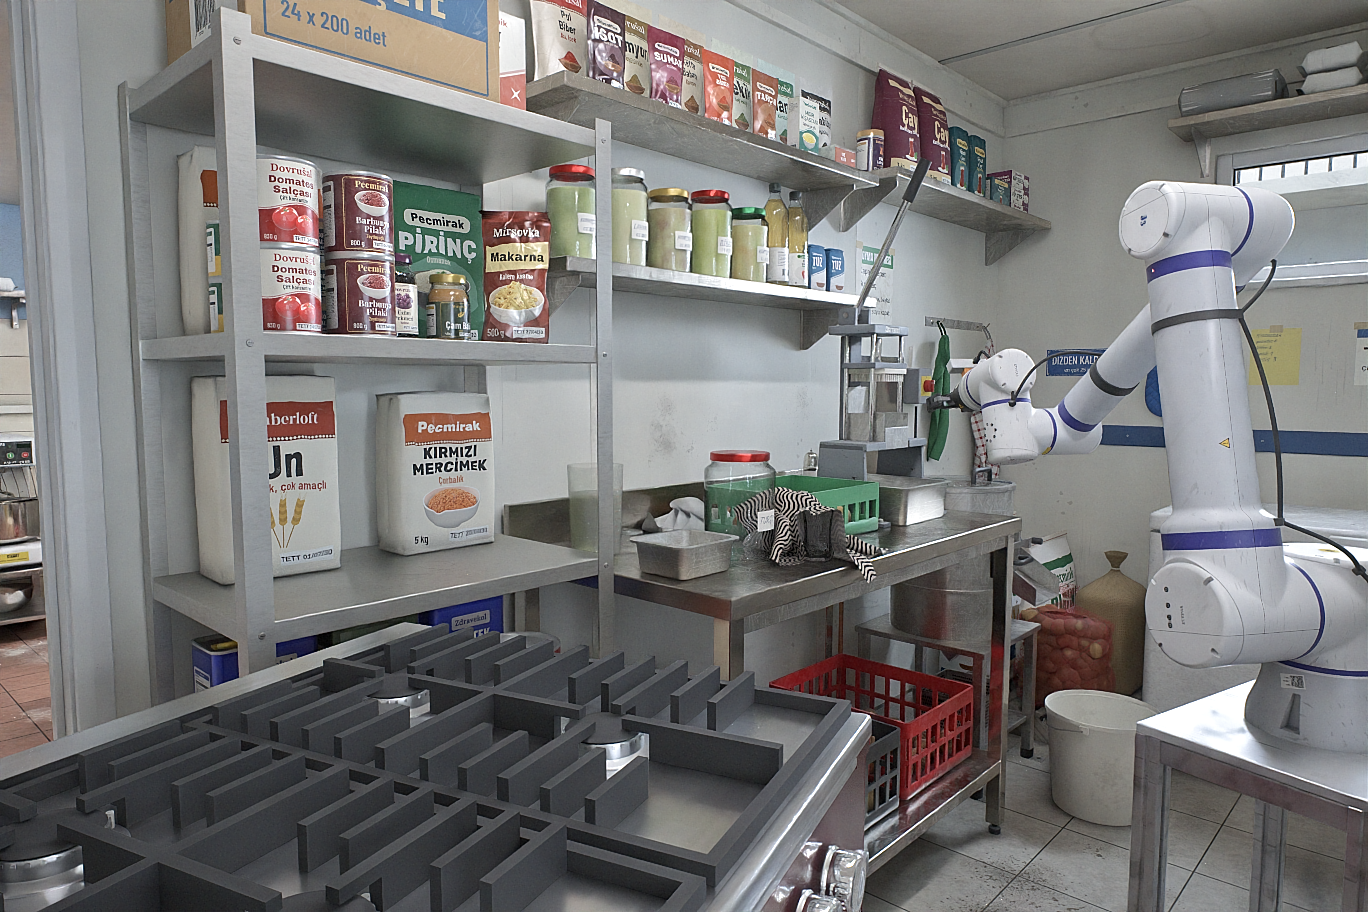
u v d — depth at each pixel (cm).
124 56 135.9
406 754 79.4
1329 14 280.8
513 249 147.8
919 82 317.0
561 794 70.7
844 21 279.6
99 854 61.7
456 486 164.9
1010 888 219.2
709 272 216.3
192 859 60.9
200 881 56.8
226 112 107.0
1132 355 163.6
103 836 61.9
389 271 129.0
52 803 74.3
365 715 87.3
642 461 224.5
